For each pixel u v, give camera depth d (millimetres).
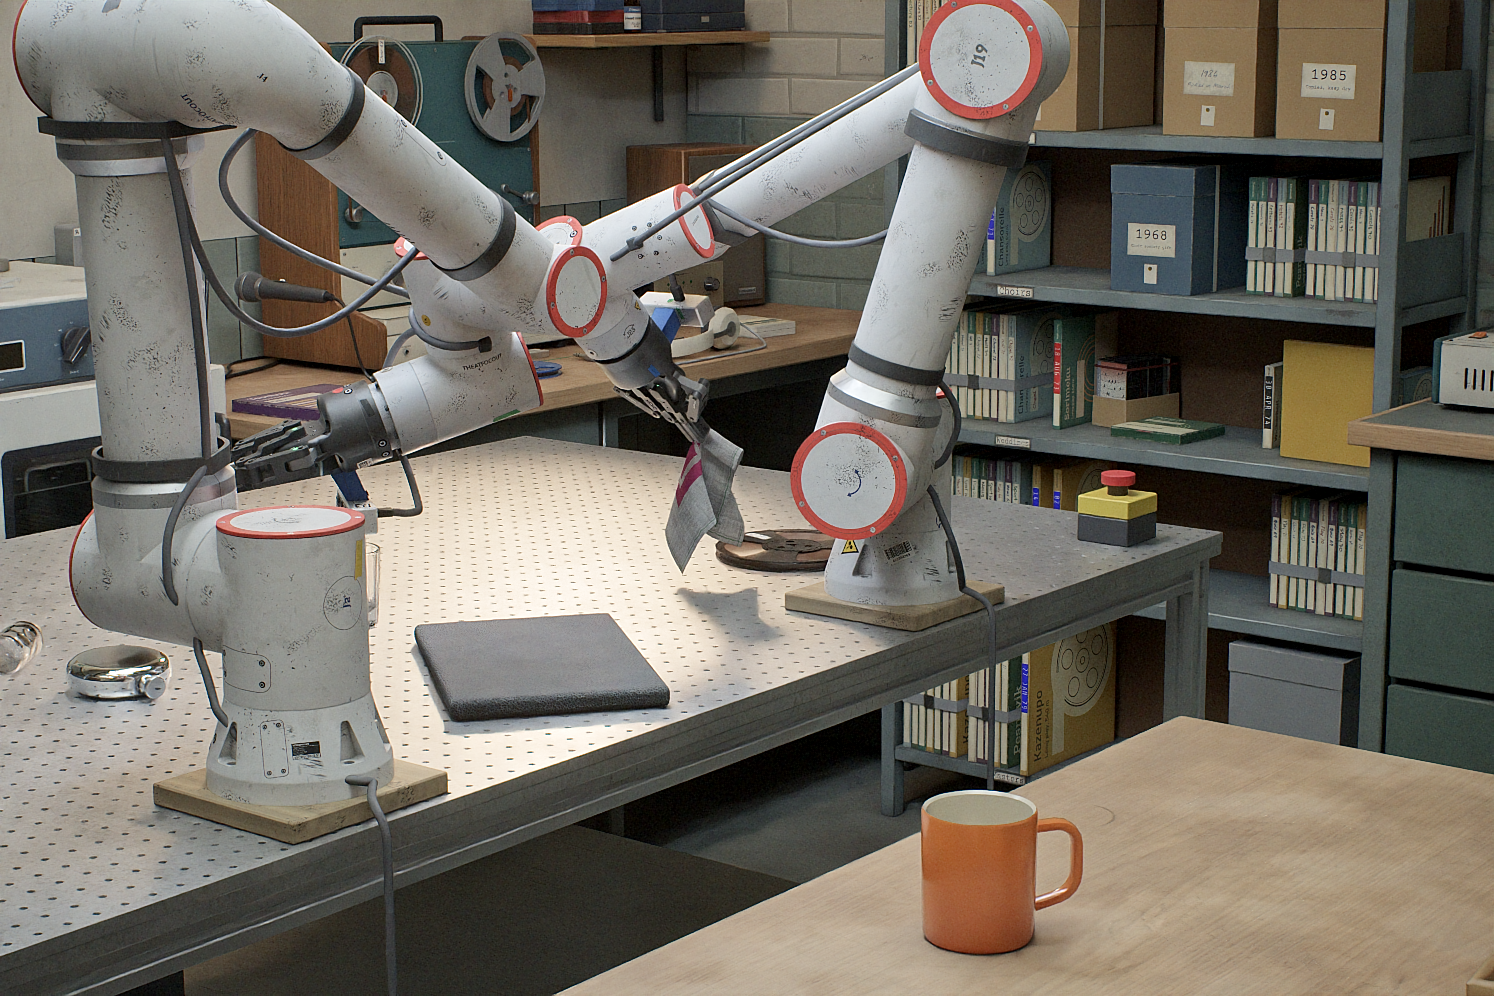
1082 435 4283
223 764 2033
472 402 2330
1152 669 4539
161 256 2035
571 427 3985
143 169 2010
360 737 2041
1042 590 2793
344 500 2350
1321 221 4000
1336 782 2121
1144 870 1913
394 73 4067
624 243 2589
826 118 2434
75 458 3592
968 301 4677
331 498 3319
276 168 4084
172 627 2072
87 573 2110
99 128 1987
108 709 2352
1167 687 3110
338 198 4032
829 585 2697
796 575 2874
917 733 4530
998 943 1746
